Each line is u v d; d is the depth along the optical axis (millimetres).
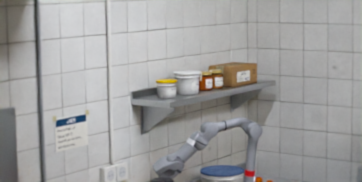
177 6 4153
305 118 4564
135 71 3915
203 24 4354
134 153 3952
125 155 3897
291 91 4598
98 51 3688
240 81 4305
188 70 4099
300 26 4512
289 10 4542
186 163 4316
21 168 3348
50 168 3488
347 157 4433
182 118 4257
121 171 3825
